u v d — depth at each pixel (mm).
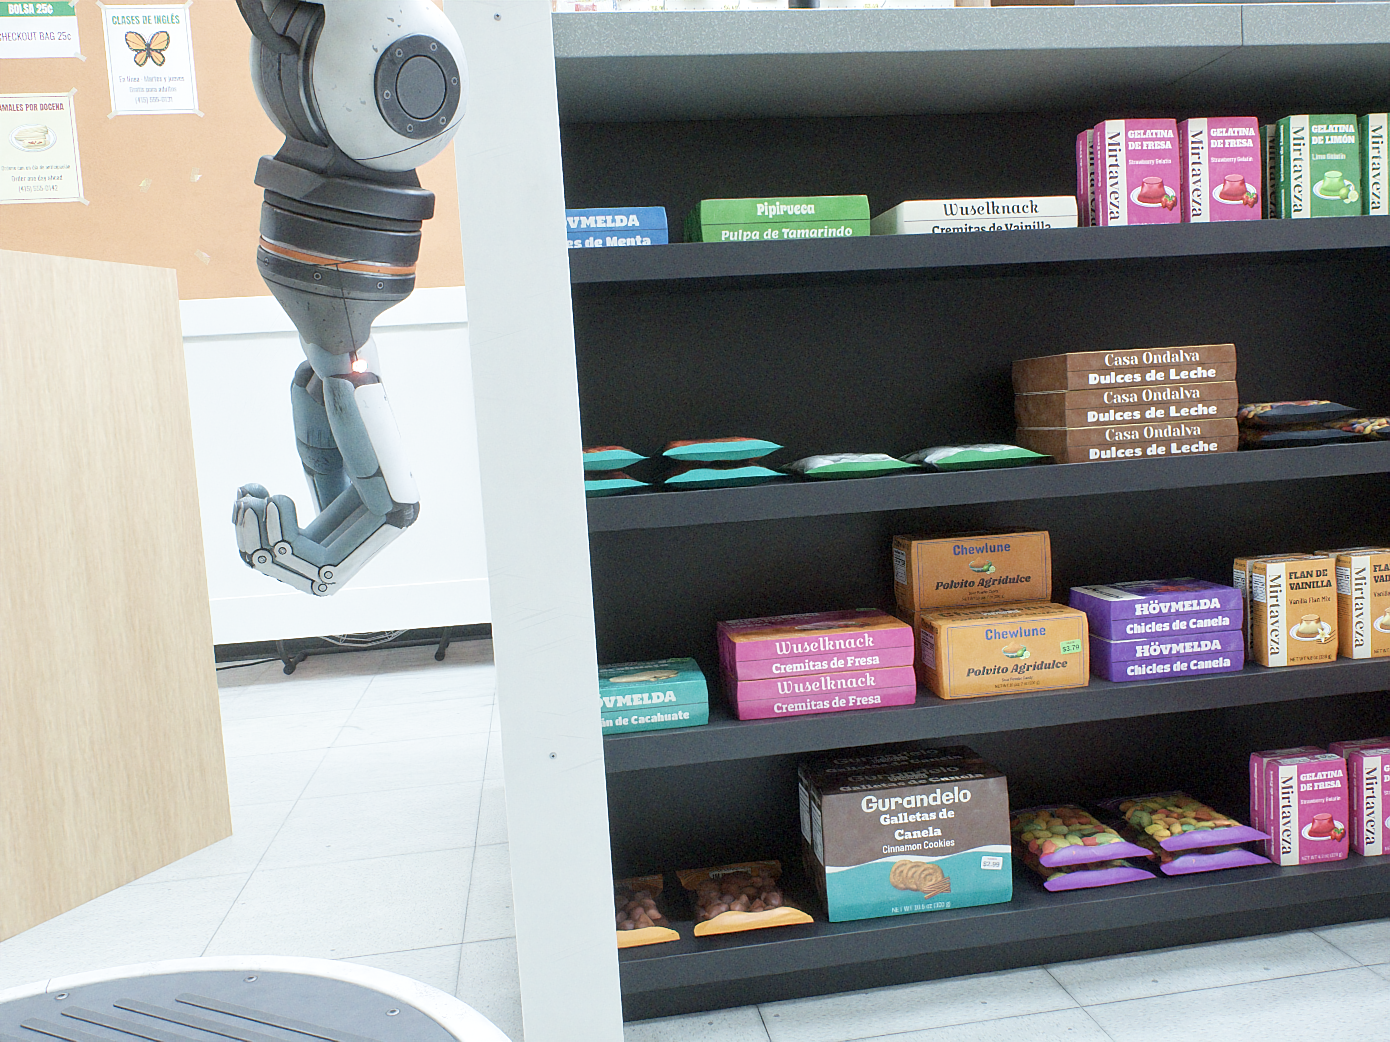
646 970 1080
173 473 1624
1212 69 1163
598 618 1260
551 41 950
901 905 1146
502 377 965
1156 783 1376
